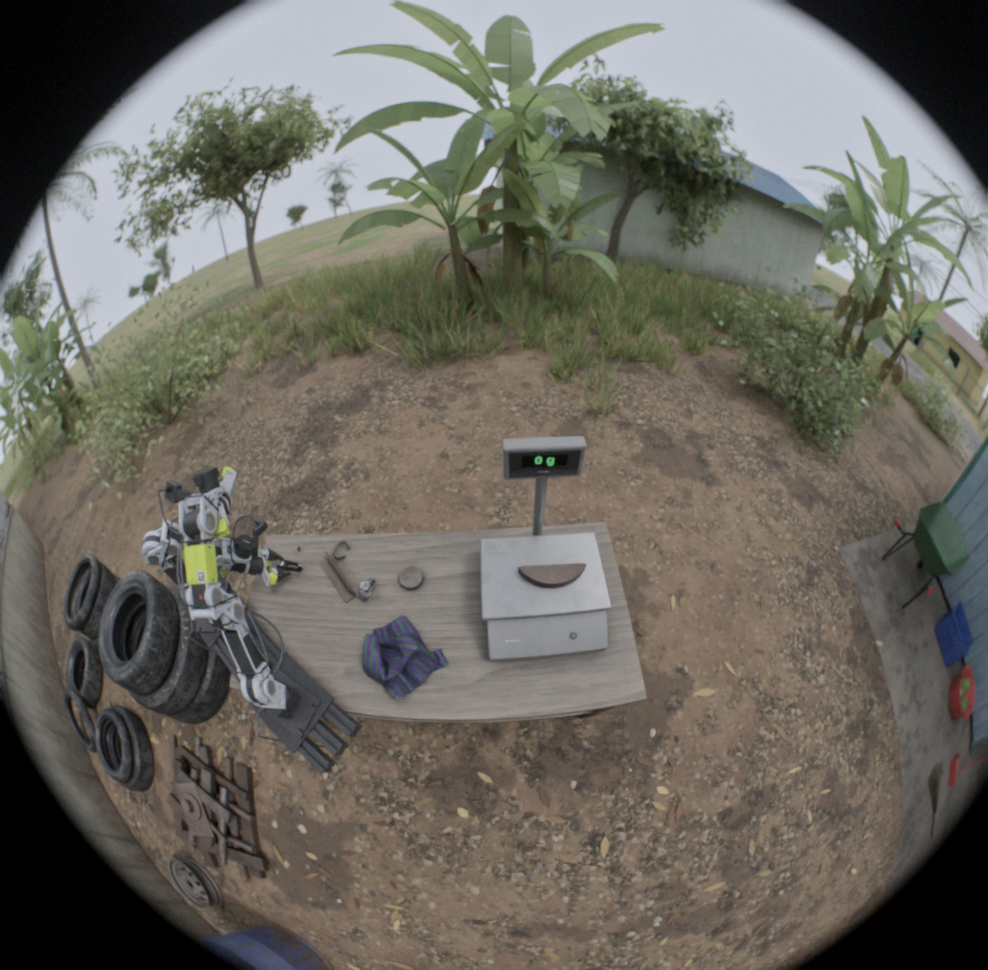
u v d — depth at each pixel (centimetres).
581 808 99.3
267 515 197.2
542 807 100.5
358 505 204.4
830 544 179.6
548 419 259.9
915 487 217.0
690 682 134.1
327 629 85.0
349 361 333.7
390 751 114.6
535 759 115.4
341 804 93.6
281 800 87.4
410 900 63.8
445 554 103.1
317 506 203.3
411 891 67.6
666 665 141.1
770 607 155.4
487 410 267.3
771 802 83.5
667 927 46.2
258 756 99.9
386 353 340.5
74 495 201.2
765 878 51.3
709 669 137.3
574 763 113.6
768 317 257.7
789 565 172.0
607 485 216.2
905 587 144.6
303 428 258.0
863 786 65.4
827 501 206.0
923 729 65.7
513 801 102.5
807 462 235.5
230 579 163.3
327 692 69.5
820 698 114.0
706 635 149.2
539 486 82.4
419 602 92.4
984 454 82.5
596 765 112.4
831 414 228.1
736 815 84.3
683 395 289.7
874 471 231.5
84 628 71.8
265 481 217.9
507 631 80.2
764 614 153.1
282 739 58.3
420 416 263.2
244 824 68.3
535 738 121.8
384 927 48.7
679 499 208.5
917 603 132.6
